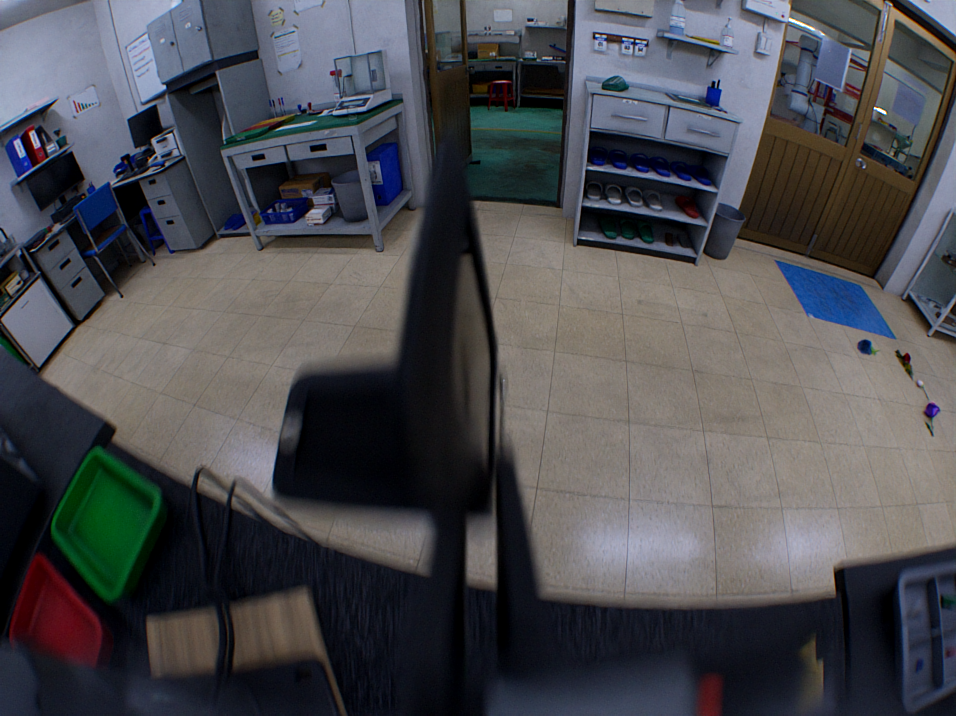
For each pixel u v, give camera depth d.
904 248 1.634
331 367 0.174
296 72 1.820
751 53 1.262
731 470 1.127
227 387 1.439
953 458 0.942
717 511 1.034
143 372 1.514
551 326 1.634
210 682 0.153
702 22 1.237
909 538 0.785
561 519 1.067
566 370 1.463
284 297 1.856
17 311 1.283
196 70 1.450
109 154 2.029
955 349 1.464
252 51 1.638
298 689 0.185
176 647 0.194
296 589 0.258
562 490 1.131
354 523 1.064
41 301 1.484
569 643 0.232
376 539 1.032
